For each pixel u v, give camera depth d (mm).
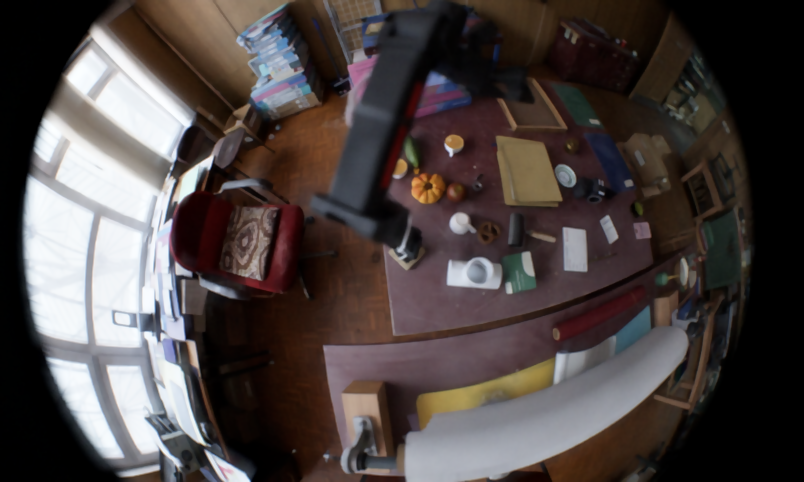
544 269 578
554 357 476
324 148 1820
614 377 255
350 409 461
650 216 1070
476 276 606
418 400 521
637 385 184
